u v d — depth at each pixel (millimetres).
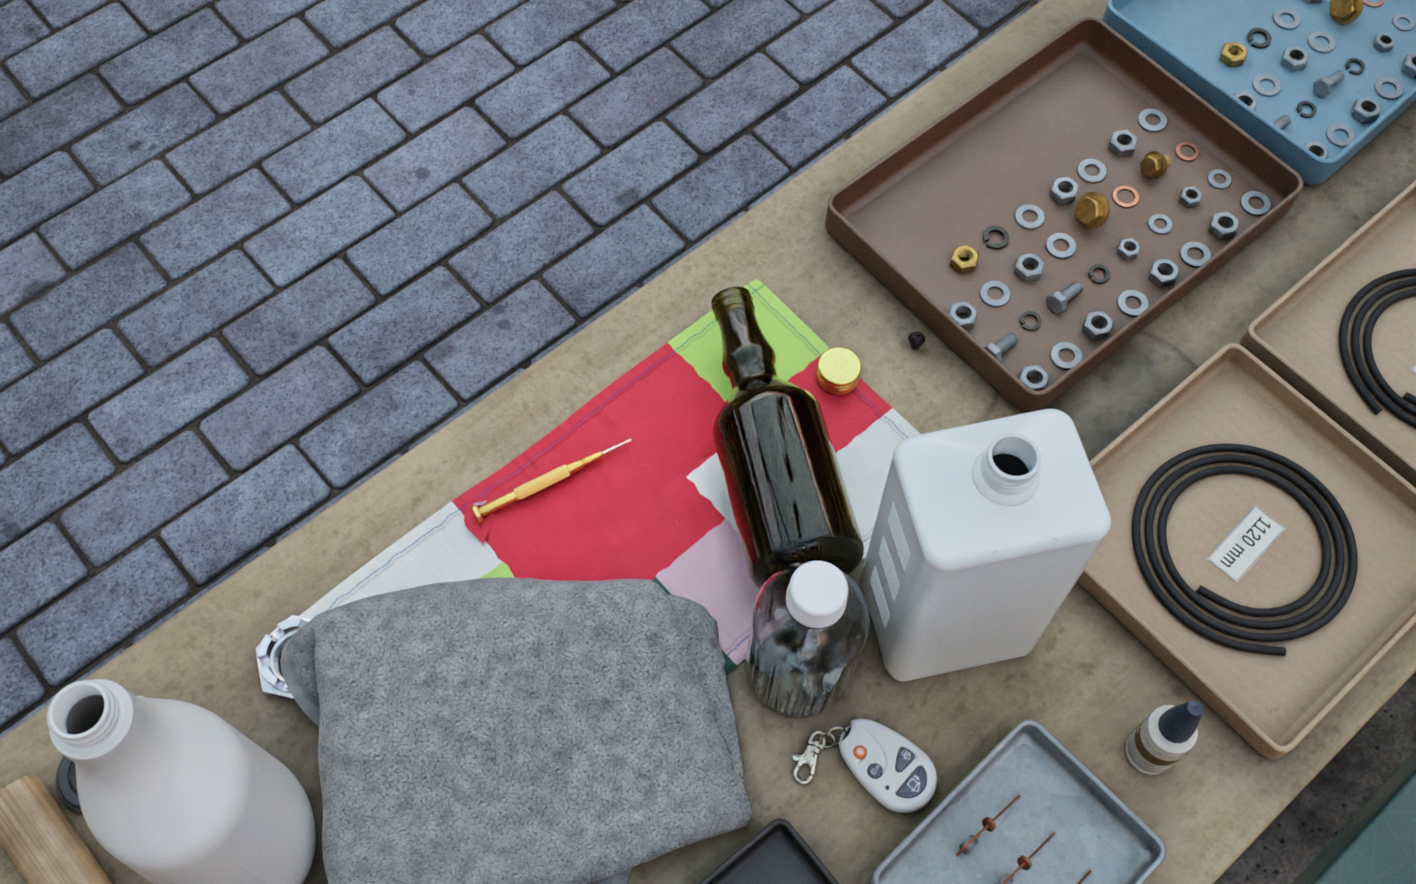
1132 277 934
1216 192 967
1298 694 803
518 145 2090
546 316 1950
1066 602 832
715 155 2085
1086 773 763
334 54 2176
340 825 725
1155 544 845
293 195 2042
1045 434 677
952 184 970
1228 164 978
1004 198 964
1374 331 915
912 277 934
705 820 748
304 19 2208
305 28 2194
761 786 780
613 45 2181
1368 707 803
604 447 877
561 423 885
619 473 869
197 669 811
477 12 2211
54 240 2003
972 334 913
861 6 2220
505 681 769
